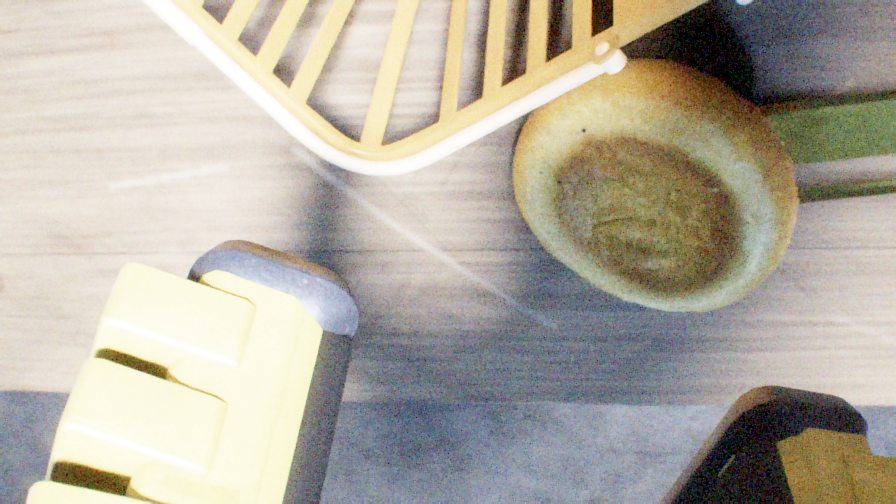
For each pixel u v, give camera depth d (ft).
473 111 1.001
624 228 1.255
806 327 1.479
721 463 0.420
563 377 1.600
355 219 1.477
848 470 0.401
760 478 0.396
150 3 0.960
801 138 1.293
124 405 0.328
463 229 1.462
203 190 1.484
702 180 1.191
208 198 1.492
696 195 1.206
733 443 0.415
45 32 1.364
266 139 1.418
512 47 1.287
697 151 1.176
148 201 1.510
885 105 1.248
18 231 1.581
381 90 1.076
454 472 5.910
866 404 1.549
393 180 1.429
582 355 1.568
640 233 1.254
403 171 1.035
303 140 1.030
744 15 1.218
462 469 5.886
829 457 0.403
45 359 1.744
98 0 1.325
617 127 1.185
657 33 1.249
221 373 0.348
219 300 0.363
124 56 1.370
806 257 1.408
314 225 1.494
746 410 0.412
